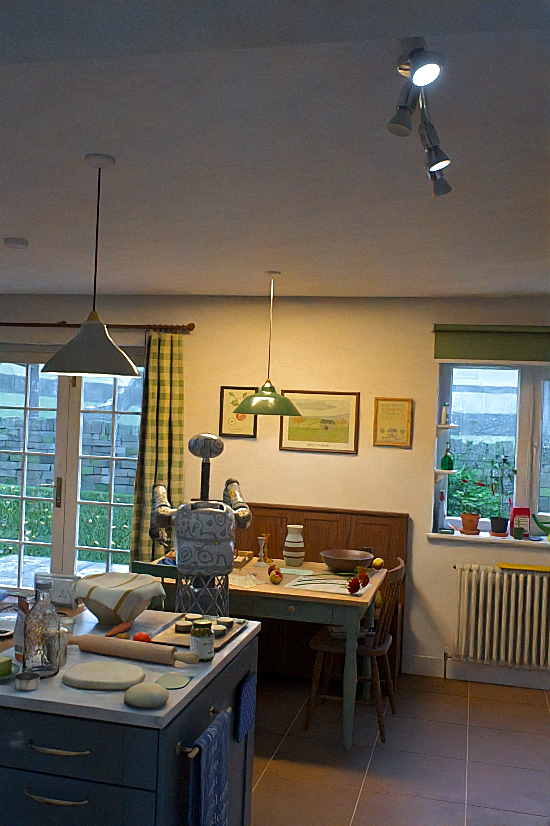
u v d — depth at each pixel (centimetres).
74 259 426.3
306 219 313.8
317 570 454.6
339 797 345.7
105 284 514.7
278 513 530.0
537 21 71.2
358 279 453.5
